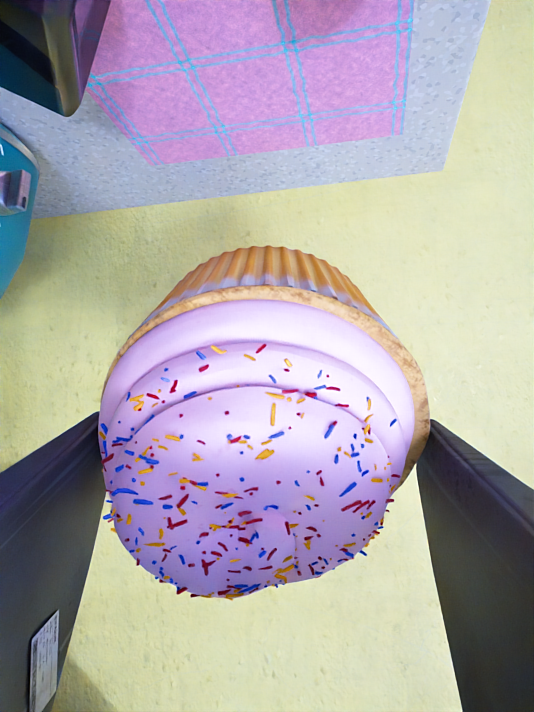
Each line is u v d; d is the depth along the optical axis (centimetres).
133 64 29.4
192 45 27.9
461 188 42.0
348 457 6.3
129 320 47.1
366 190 43.9
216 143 37.6
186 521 6.4
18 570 6.1
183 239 47.3
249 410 6.1
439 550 8.1
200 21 26.3
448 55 29.3
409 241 42.3
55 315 49.1
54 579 7.1
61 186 44.7
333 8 25.6
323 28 26.8
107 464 7.2
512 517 6.0
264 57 28.9
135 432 6.5
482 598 6.7
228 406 6.1
